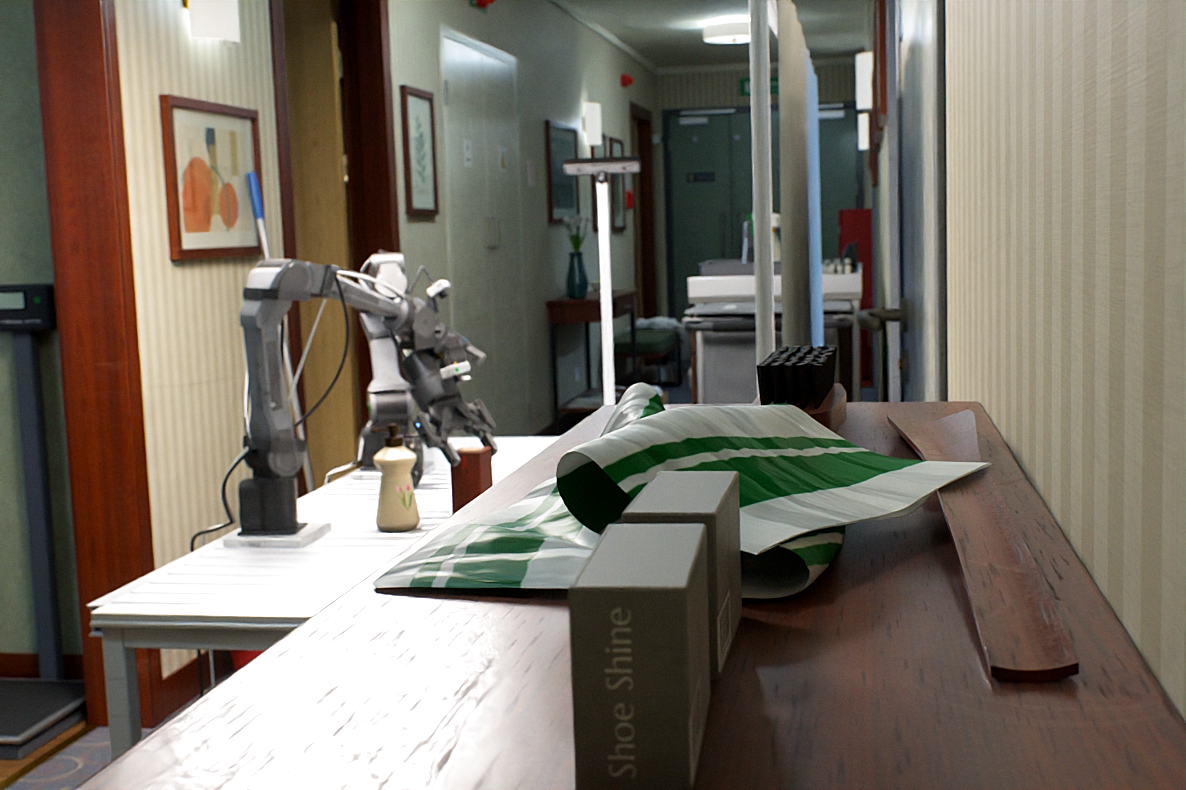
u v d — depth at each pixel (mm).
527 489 646
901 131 2568
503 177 7081
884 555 497
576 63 8974
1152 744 313
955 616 418
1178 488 335
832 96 12117
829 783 298
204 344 3866
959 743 318
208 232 3871
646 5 8828
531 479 672
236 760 322
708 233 12432
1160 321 353
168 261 3671
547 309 8063
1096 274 449
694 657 304
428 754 322
